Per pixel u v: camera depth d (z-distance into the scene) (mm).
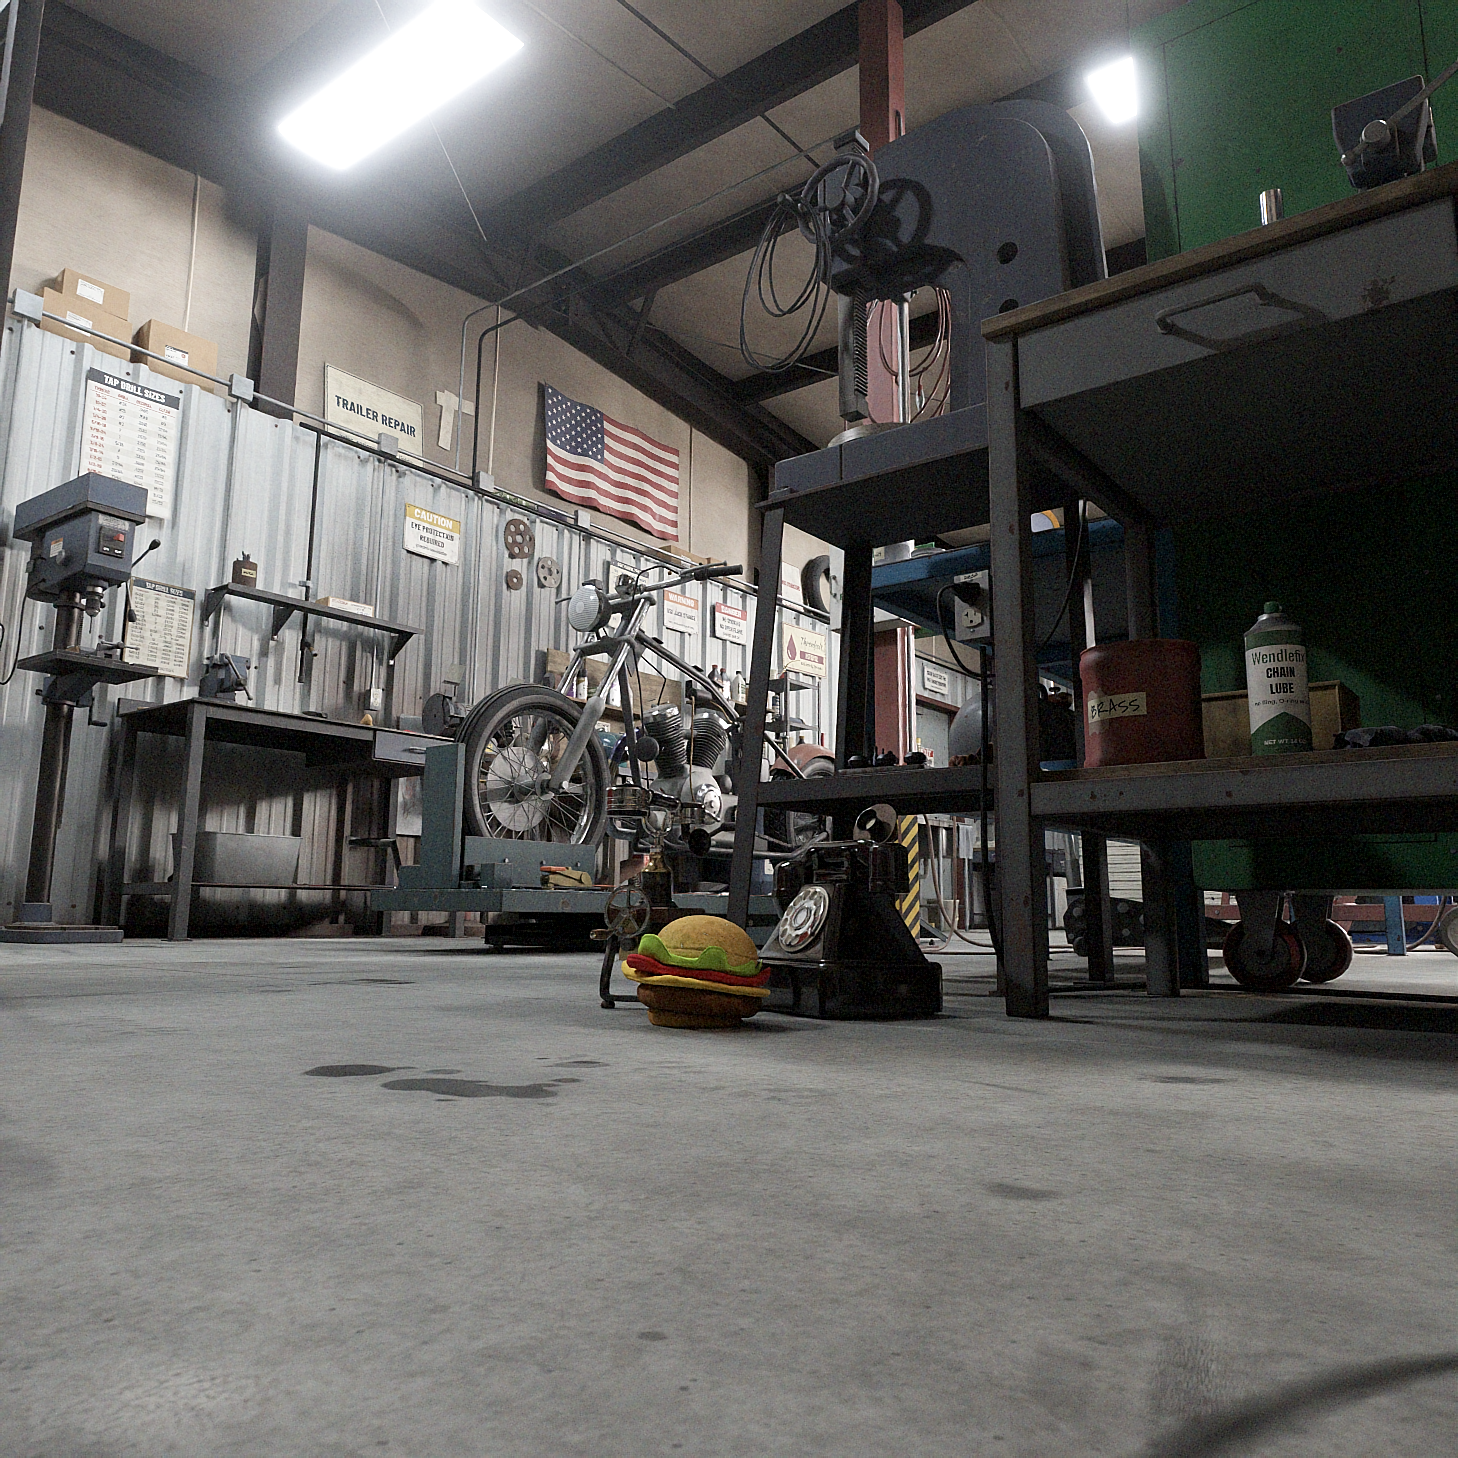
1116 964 2906
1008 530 1448
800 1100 729
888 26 4667
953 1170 533
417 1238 413
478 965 2517
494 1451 251
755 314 7546
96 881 4542
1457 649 1691
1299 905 2183
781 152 6141
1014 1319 336
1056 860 10738
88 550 4028
